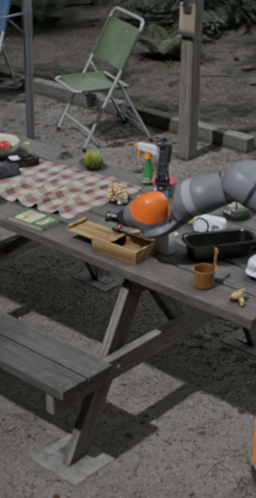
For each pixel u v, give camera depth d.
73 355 3.640
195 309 4.050
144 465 3.765
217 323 4.761
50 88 8.073
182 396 4.190
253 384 4.281
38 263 5.325
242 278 3.537
